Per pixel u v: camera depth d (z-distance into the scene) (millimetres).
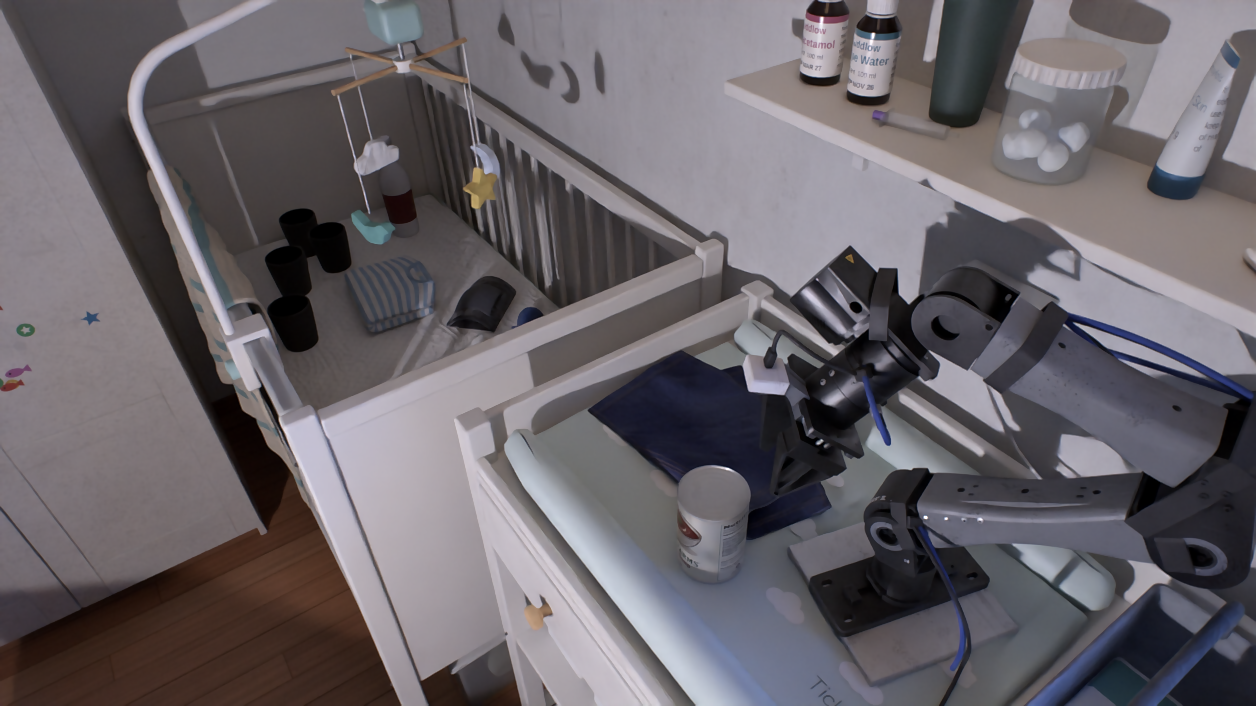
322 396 1728
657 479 1039
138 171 2038
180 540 1985
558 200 1865
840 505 998
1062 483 709
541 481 1007
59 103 1692
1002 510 723
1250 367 750
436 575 1366
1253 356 744
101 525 1847
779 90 926
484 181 1180
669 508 1002
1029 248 894
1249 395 594
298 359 1831
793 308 1289
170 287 2232
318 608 1974
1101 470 928
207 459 1913
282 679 1831
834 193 1113
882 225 1062
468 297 1896
